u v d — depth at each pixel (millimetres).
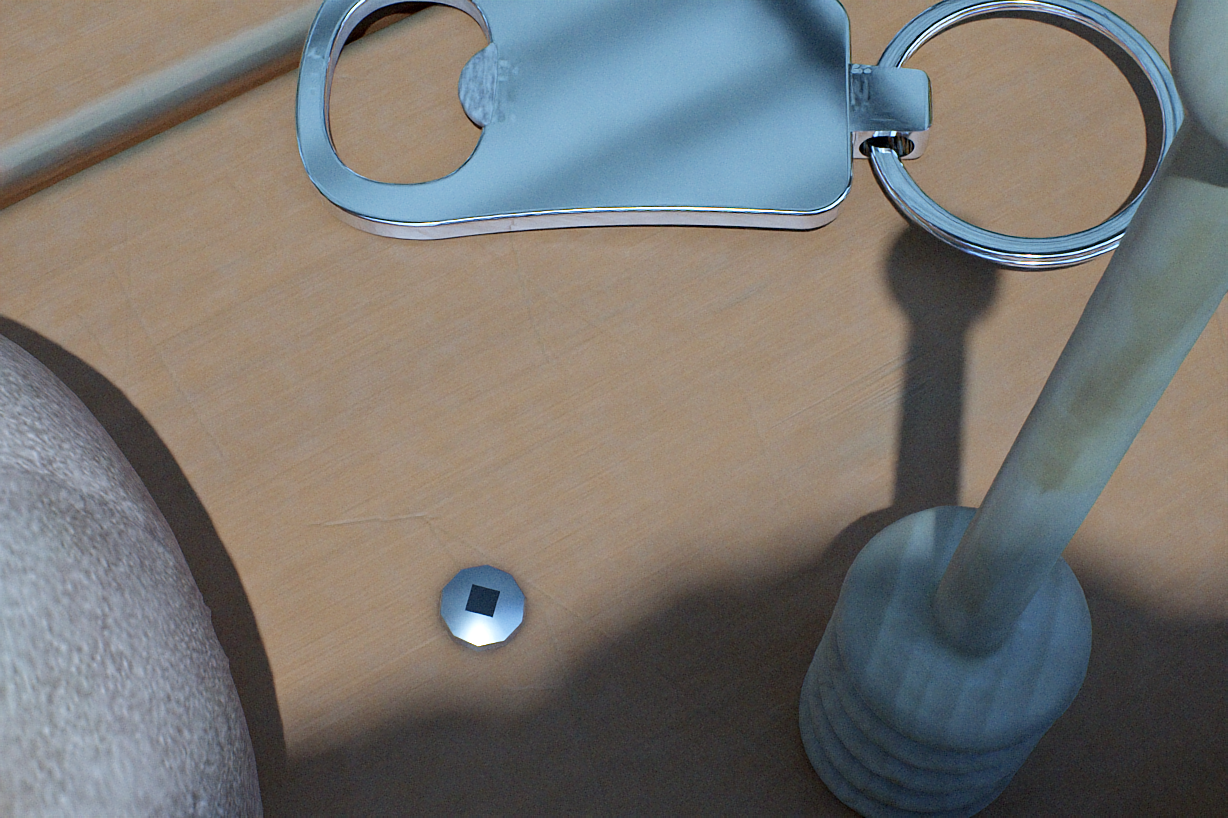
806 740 193
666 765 193
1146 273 118
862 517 205
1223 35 98
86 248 213
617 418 208
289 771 191
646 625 199
